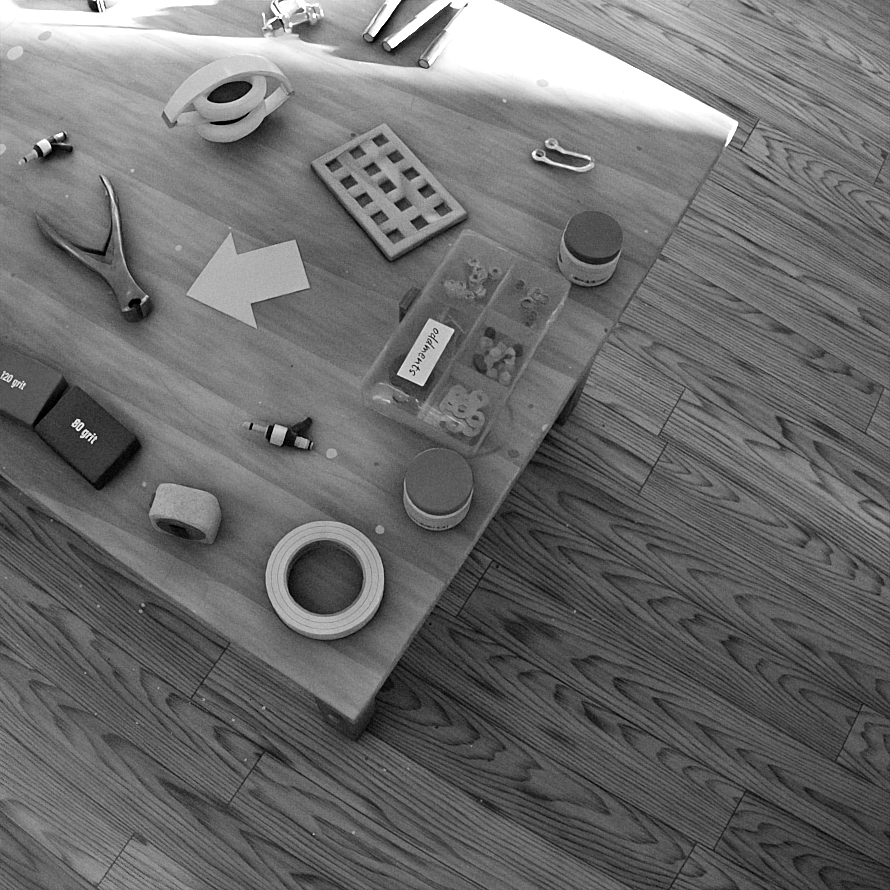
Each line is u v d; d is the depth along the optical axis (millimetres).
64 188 1208
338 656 999
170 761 1757
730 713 1835
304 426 1084
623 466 2026
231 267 1168
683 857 1724
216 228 1190
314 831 1722
